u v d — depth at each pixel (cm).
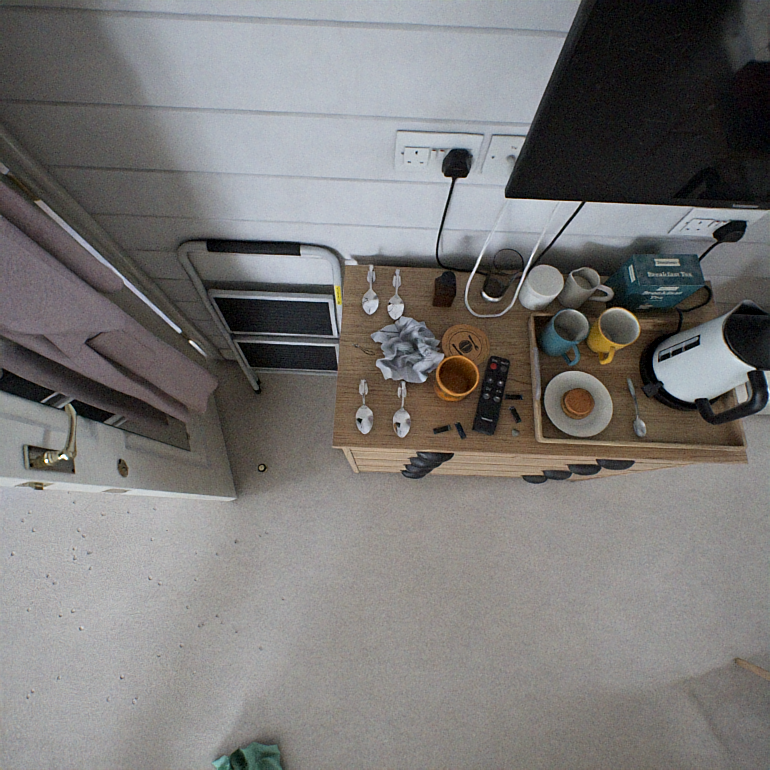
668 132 54.2
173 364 107.7
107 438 91.2
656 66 46.4
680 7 41.0
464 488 171.0
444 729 147.3
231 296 120.5
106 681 149.7
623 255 103.7
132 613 156.0
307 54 60.7
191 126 73.1
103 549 162.1
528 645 155.2
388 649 154.1
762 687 152.6
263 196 88.9
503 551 164.4
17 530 163.6
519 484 171.9
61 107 70.5
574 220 92.2
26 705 147.2
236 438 175.3
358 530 165.7
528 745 146.4
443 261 109.2
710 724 149.1
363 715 148.1
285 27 57.4
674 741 147.4
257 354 149.7
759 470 175.2
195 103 68.8
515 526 167.1
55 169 83.9
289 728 146.6
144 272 120.1
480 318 103.0
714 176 60.8
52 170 84.2
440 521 167.2
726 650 155.8
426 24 56.5
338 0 54.1
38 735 144.8
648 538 166.7
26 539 162.7
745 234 94.4
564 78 48.1
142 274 119.2
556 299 104.8
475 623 157.0
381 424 95.0
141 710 147.4
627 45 44.5
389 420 95.3
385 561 162.6
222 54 61.2
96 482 82.8
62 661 151.2
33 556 161.0
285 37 58.6
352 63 61.7
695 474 174.2
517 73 62.1
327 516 167.0
